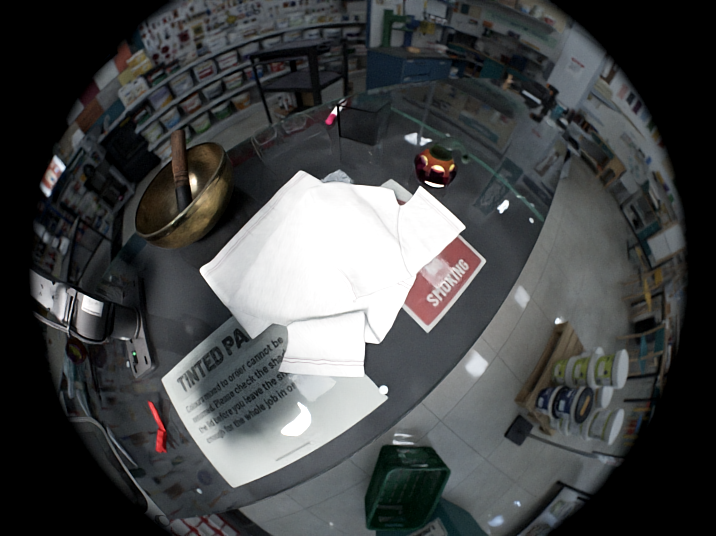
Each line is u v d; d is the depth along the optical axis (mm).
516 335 1185
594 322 1169
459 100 509
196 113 1594
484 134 423
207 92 1509
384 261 259
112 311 161
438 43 1709
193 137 1905
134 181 1723
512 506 543
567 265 1405
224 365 219
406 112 436
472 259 280
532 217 320
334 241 250
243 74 1818
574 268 1395
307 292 247
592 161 2159
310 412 204
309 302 243
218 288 239
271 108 2264
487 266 278
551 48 1200
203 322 239
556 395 704
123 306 185
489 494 676
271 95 2221
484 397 1034
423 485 747
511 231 303
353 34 1895
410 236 279
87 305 99
